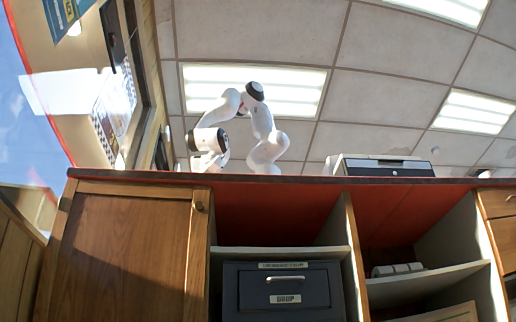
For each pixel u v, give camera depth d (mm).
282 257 951
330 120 2836
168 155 2914
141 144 2135
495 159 3375
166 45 2168
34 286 721
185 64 2311
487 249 940
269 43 2193
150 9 1886
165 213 928
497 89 2424
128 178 980
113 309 720
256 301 821
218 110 1434
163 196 960
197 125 1378
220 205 1115
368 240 1432
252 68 2364
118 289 760
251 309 808
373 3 1890
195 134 1307
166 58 2262
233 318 790
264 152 1427
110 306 724
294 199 1091
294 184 1018
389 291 993
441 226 1292
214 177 1008
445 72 2332
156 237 875
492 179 1096
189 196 968
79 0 1031
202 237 885
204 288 790
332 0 1899
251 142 3063
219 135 1285
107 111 1534
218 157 1181
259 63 2324
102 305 722
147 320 717
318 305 822
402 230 1368
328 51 2243
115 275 784
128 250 838
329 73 2395
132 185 974
